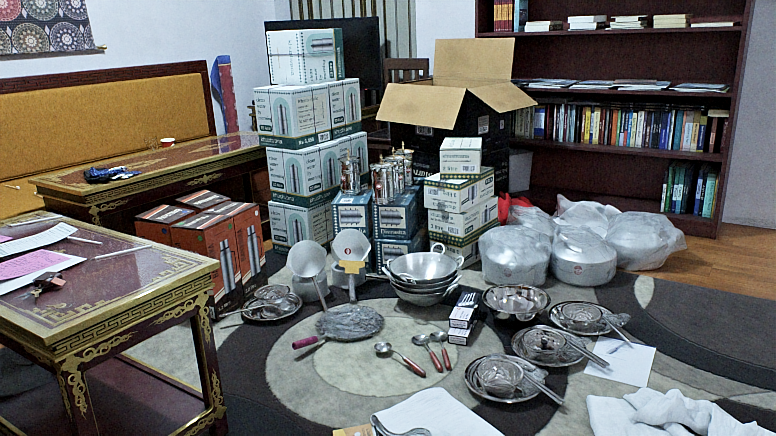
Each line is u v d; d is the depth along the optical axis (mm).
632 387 1992
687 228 3324
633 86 3280
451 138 3131
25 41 3415
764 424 1789
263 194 4130
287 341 2376
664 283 2740
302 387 2070
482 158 3477
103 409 1818
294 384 2089
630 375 2053
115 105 3848
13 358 2034
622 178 3756
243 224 2654
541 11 3739
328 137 3180
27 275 1614
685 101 3422
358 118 3397
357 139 3358
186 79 4277
